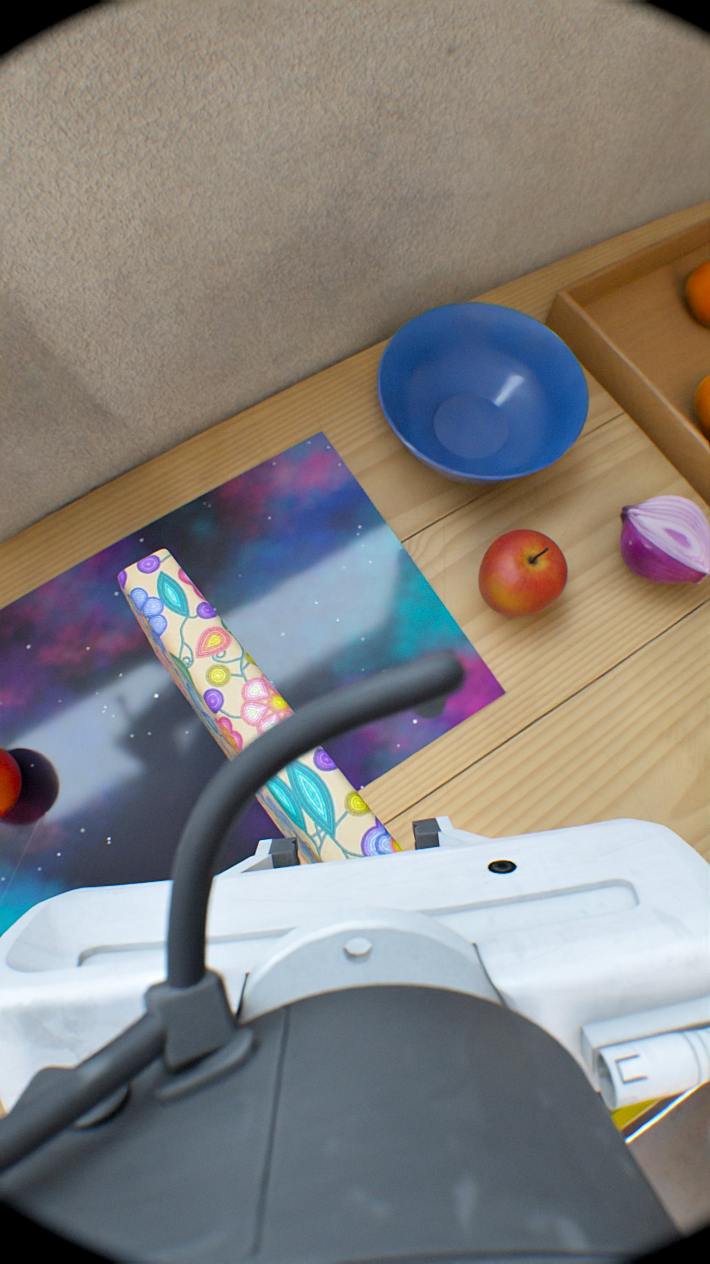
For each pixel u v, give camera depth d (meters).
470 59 0.334
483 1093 0.068
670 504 0.454
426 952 0.124
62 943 0.147
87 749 0.437
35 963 0.133
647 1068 0.103
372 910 0.128
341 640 0.467
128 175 0.293
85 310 0.352
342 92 0.315
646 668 0.471
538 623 0.478
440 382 0.517
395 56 0.309
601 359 0.522
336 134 0.339
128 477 0.500
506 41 0.331
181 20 0.232
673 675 0.471
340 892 0.164
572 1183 0.056
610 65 0.387
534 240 0.544
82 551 0.481
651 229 0.606
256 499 0.497
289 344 0.490
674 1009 0.118
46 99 0.233
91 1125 0.074
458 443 0.510
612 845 0.172
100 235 0.315
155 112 0.270
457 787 0.442
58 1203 0.059
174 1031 0.078
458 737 0.452
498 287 0.583
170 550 0.482
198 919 0.082
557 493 0.511
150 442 0.496
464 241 0.494
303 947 0.123
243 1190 0.055
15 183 0.261
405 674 0.079
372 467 0.511
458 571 0.488
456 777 0.444
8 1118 0.060
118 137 0.272
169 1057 0.077
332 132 0.337
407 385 0.503
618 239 0.598
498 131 0.401
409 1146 0.058
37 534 0.484
